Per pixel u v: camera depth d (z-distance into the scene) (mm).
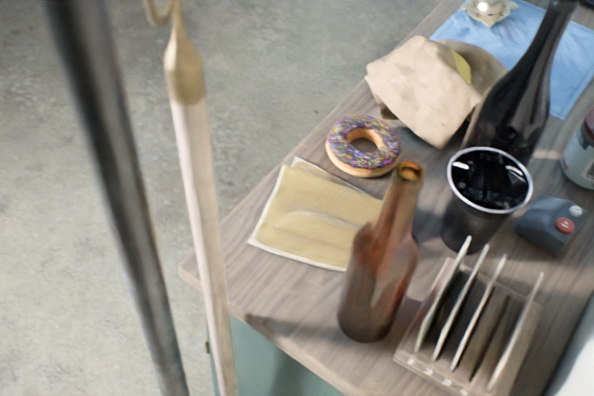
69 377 1507
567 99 984
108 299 1639
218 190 1880
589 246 813
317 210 818
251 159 1962
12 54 2204
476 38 1067
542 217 806
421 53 896
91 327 1589
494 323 724
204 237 567
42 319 1595
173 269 1705
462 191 706
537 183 875
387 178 866
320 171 860
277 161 1962
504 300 723
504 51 1048
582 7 1141
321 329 721
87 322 1596
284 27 2376
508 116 727
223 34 2332
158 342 496
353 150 850
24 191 1840
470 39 1064
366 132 890
